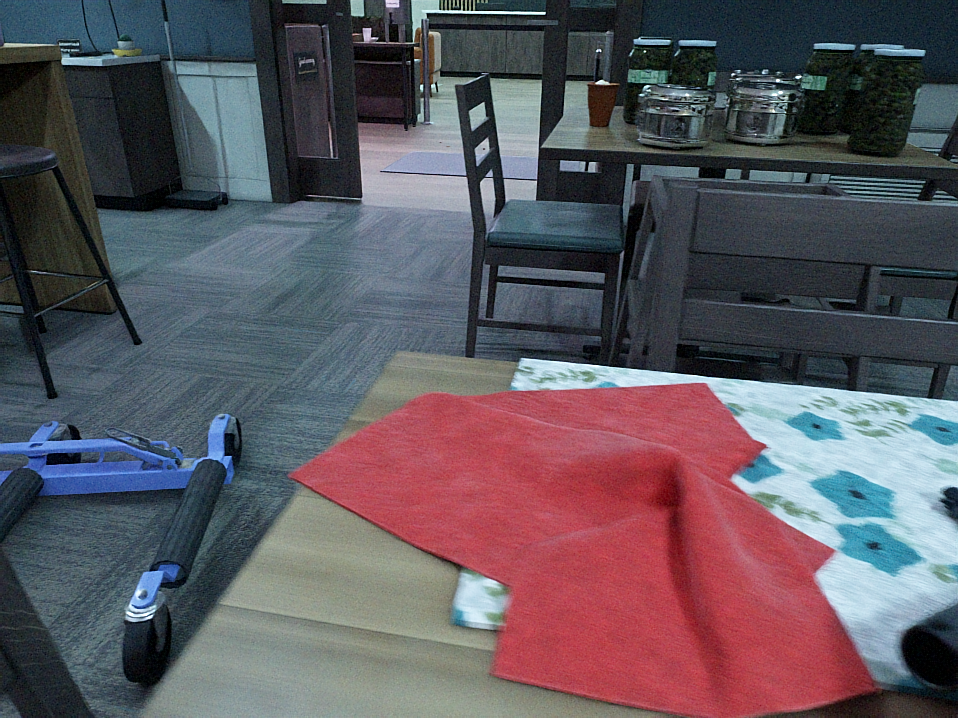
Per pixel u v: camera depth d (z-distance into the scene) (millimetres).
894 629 336
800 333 767
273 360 2239
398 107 7001
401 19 6393
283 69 3820
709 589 324
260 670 315
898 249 725
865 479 446
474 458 460
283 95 3849
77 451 1500
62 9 3867
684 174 3598
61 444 1505
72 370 2156
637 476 390
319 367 2200
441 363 596
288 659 321
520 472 440
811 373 2214
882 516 412
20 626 483
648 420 504
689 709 297
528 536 389
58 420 1893
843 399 539
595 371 573
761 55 3299
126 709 1114
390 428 497
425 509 416
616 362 1657
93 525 1510
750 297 1411
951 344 740
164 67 3884
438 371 582
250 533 1494
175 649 1220
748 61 3321
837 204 723
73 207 2074
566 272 3055
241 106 3904
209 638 331
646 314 1236
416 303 2700
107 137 3628
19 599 483
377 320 2545
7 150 1937
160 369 2171
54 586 1348
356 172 4106
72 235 2426
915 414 520
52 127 2259
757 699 294
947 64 3170
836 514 414
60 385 2069
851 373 1242
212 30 3755
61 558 1418
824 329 761
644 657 318
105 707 1116
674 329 787
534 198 4293
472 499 419
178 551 1269
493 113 2188
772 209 737
